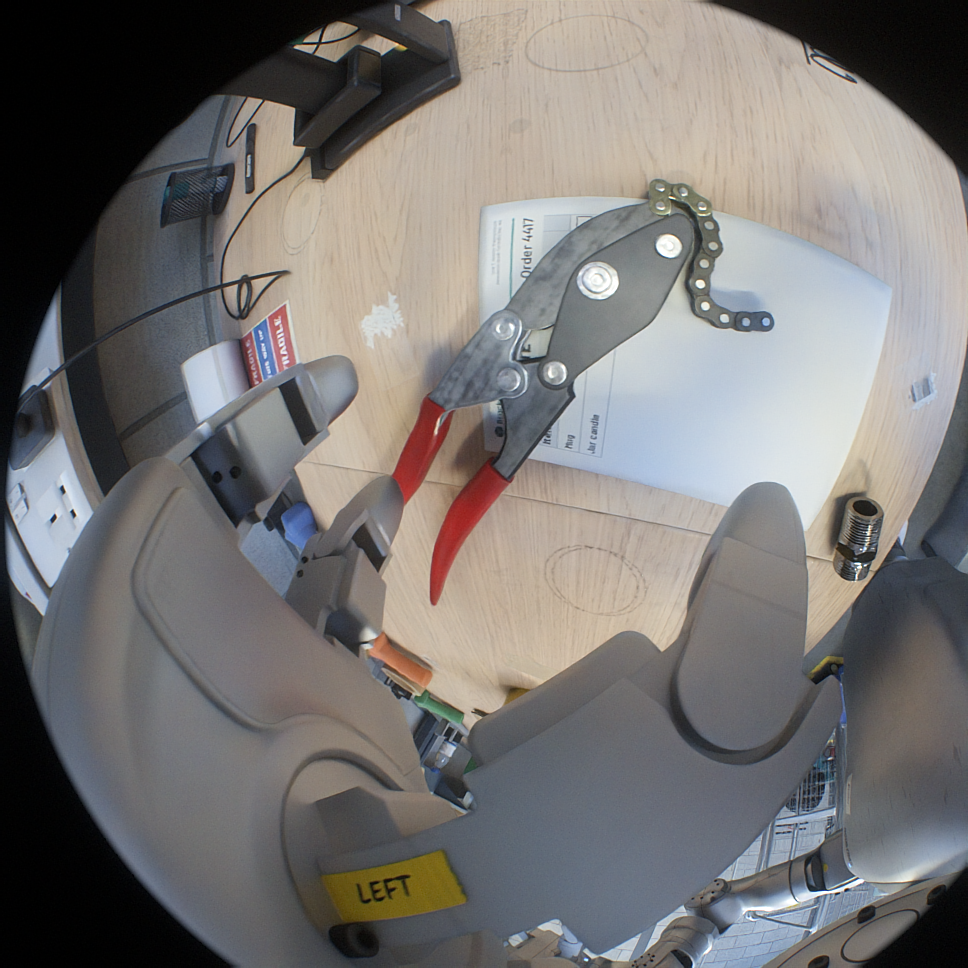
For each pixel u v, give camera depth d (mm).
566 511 200
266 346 203
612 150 67
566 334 116
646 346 125
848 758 135
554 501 198
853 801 90
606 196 85
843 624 1103
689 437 142
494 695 503
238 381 221
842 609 157
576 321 112
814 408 106
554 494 195
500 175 87
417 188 96
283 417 54
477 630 352
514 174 85
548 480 190
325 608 70
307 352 193
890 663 122
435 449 172
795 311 86
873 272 51
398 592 379
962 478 444
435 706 707
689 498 163
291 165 71
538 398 140
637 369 133
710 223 71
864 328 71
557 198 91
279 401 52
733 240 79
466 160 82
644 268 91
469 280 129
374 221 113
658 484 165
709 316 96
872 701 130
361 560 87
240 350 216
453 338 153
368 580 88
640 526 186
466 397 145
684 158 60
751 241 75
